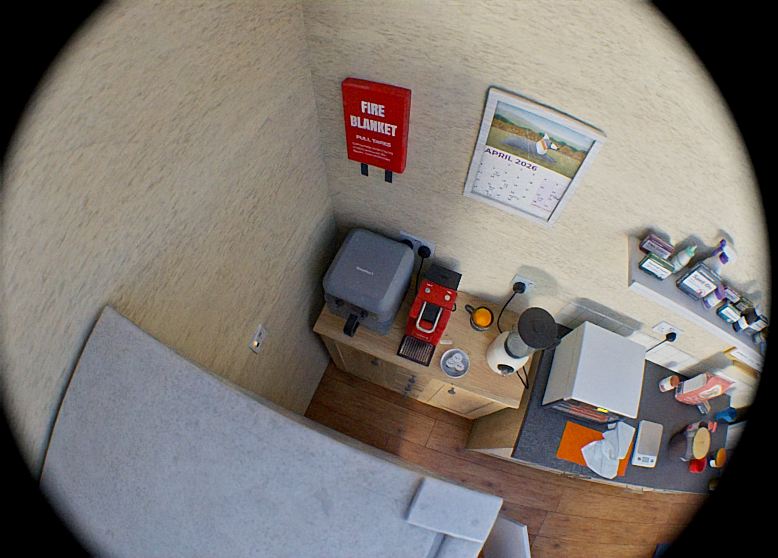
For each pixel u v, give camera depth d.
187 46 0.429
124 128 0.398
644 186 0.682
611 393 1.017
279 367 1.448
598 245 0.944
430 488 0.343
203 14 0.414
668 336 1.075
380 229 1.398
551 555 1.623
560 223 0.953
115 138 0.390
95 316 0.464
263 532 0.326
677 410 1.192
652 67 0.426
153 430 0.374
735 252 0.572
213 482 0.350
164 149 0.503
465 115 0.788
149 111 0.431
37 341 0.338
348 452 0.374
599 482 1.687
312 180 1.132
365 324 1.405
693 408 1.182
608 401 1.005
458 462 1.983
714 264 0.650
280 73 0.716
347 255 1.270
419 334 1.253
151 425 0.377
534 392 1.296
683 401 1.194
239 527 0.326
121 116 0.381
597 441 1.168
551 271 1.163
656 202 0.695
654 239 0.745
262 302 1.107
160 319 0.650
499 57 0.606
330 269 1.257
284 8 0.592
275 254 1.081
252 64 0.610
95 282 0.448
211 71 0.516
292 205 1.068
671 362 1.239
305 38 0.728
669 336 1.070
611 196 0.771
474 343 1.445
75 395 0.384
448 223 1.193
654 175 0.637
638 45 0.407
